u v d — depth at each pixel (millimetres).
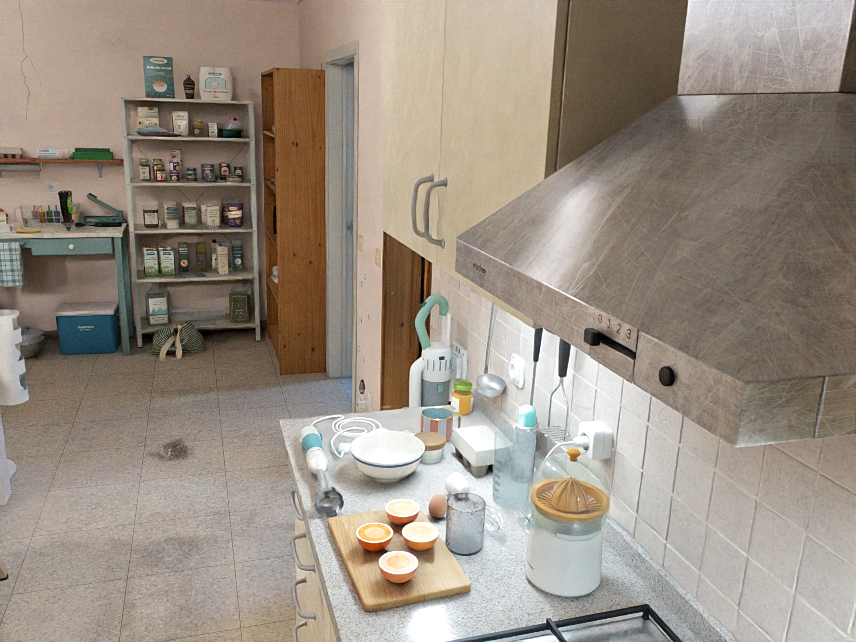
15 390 3209
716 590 1268
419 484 1791
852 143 644
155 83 5136
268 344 5700
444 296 2595
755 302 552
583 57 1053
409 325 3471
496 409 2133
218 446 3971
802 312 545
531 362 1935
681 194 728
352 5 3777
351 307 4944
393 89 1859
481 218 1331
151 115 5315
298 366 5072
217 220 5500
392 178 1910
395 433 1893
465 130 1386
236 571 2912
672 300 620
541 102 1082
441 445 1889
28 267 5463
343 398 4689
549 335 1828
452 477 1732
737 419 514
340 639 1268
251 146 5360
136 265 5346
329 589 1388
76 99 5262
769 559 1143
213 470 3709
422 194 1667
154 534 3142
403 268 3386
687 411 566
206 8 5351
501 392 2088
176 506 3366
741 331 541
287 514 3332
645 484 1458
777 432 525
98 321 5283
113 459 3786
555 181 955
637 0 1054
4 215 5075
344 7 3968
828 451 1025
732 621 1233
